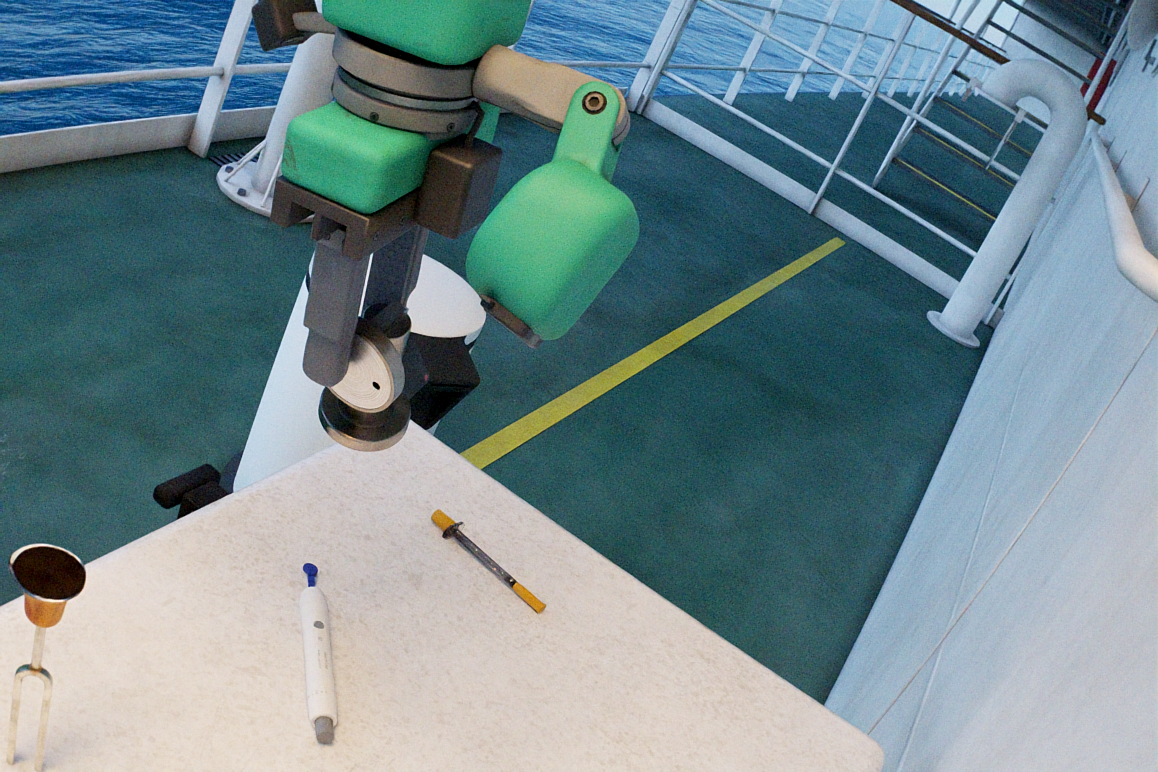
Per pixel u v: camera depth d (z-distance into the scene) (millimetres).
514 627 759
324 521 768
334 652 666
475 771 631
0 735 500
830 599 2190
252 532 725
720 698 784
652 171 4363
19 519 1437
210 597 657
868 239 4843
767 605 2077
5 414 1602
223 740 569
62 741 517
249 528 727
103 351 1858
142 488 1615
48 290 1934
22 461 1536
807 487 2574
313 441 1538
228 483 1698
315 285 486
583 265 409
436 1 406
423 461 884
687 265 3557
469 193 462
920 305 4431
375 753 610
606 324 2880
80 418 1681
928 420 3317
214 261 2297
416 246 528
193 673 600
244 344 2078
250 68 2701
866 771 776
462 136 476
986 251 4136
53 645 567
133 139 2546
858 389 3274
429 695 669
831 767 764
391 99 437
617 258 438
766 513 2384
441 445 916
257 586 684
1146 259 861
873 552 2437
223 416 1860
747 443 2637
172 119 2631
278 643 651
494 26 432
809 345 3413
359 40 438
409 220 473
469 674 701
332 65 2513
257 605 670
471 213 474
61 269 2012
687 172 4589
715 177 4725
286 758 579
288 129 432
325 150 428
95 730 533
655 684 768
